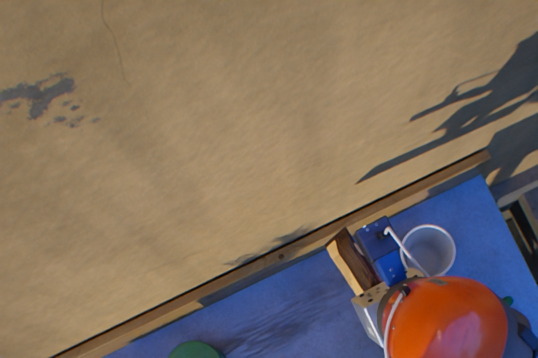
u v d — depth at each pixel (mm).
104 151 756
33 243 896
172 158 849
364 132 1068
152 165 842
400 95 994
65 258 994
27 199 779
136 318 1473
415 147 1261
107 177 817
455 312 924
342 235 1258
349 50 796
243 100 792
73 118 669
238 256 1407
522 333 986
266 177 1057
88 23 553
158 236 1084
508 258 1573
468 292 946
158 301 1452
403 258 1473
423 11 789
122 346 1558
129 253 1097
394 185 1442
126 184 858
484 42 953
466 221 1577
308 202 1278
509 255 1573
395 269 1093
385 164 1275
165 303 1494
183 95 722
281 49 725
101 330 1461
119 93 665
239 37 669
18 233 849
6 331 1181
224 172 964
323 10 692
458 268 1573
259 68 741
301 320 1571
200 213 1073
